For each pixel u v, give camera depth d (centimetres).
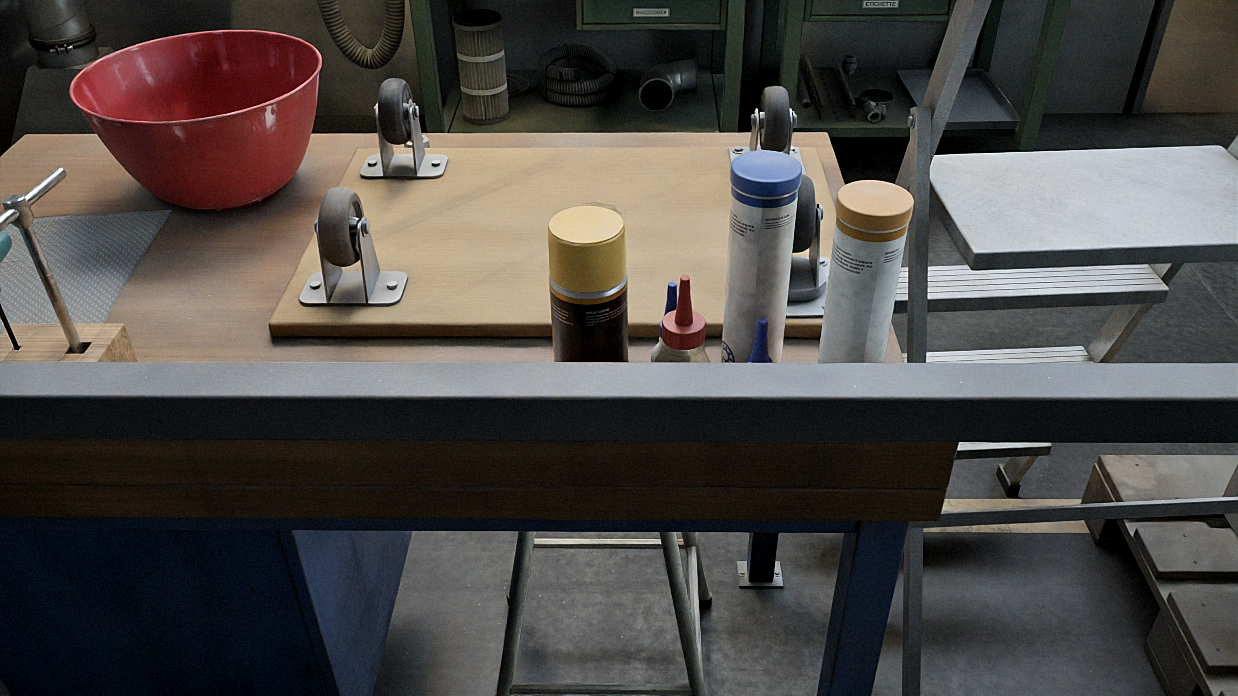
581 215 82.3
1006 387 68.0
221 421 69.3
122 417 69.3
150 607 113.5
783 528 92.5
